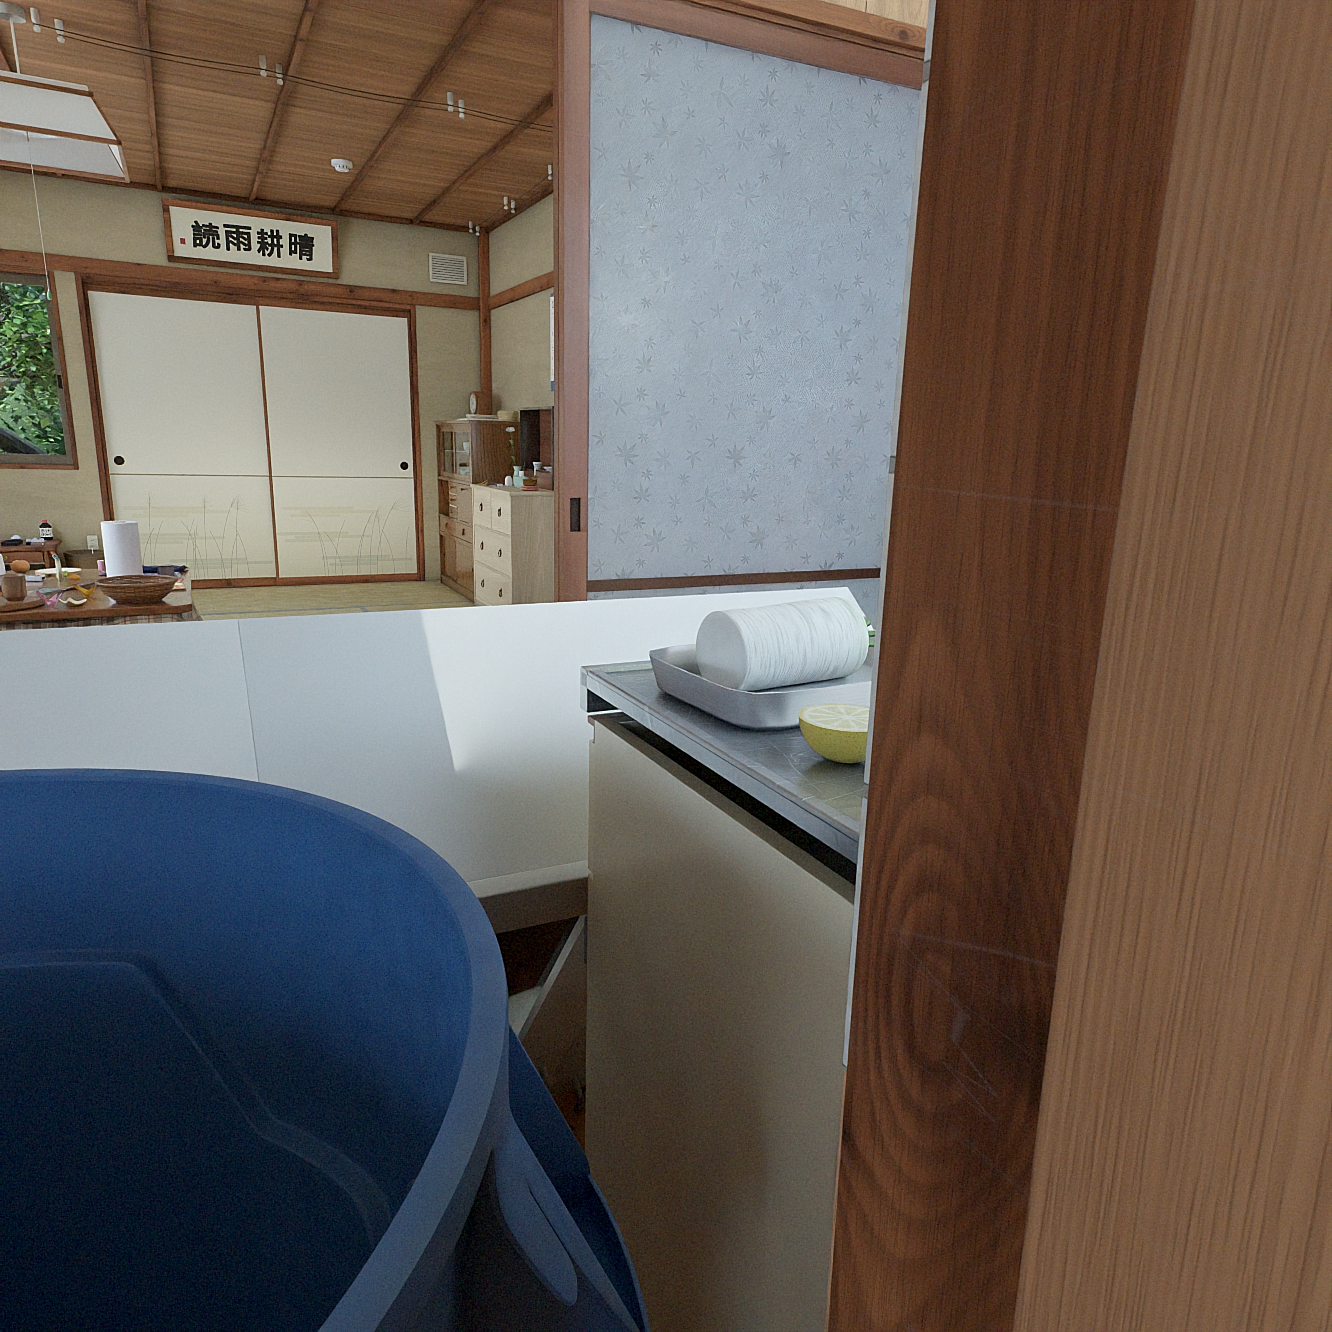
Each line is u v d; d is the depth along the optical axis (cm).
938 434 25.6
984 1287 26.8
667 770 71.0
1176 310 11.1
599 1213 53.8
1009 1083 25.2
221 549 603.7
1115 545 12.1
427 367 628.5
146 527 583.1
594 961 88.1
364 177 497.6
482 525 539.7
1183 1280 12.1
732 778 61.8
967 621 25.2
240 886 62.1
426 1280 27.1
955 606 25.5
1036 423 22.7
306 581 626.8
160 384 570.2
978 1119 26.4
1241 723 10.8
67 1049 64.5
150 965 64.3
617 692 78.1
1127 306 20.3
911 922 28.2
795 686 81.0
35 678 85.3
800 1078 57.3
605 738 81.3
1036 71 22.0
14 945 64.0
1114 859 12.4
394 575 650.9
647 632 112.4
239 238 562.6
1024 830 24.0
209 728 87.2
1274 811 10.5
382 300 606.4
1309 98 9.7
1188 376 11.0
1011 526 23.6
